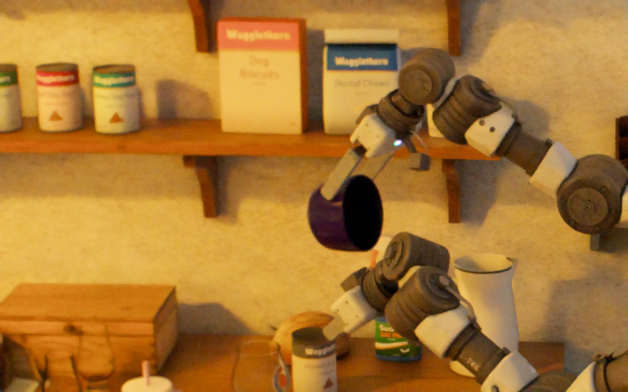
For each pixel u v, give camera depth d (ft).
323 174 8.965
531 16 8.663
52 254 9.132
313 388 8.208
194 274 9.167
